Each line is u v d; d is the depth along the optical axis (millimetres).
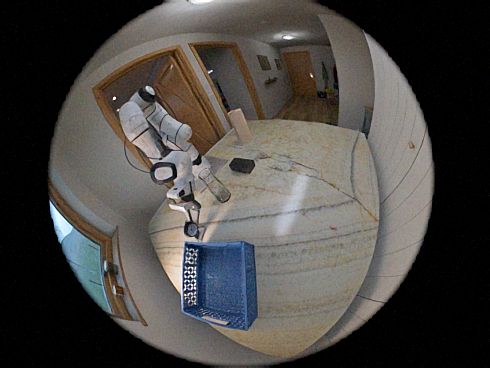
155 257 635
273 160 671
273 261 335
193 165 722
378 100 214
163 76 957
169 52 538
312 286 210
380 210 270
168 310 199
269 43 1605
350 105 975
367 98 635
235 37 958
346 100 968
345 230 286
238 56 1282
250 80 1681
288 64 2698
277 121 991
